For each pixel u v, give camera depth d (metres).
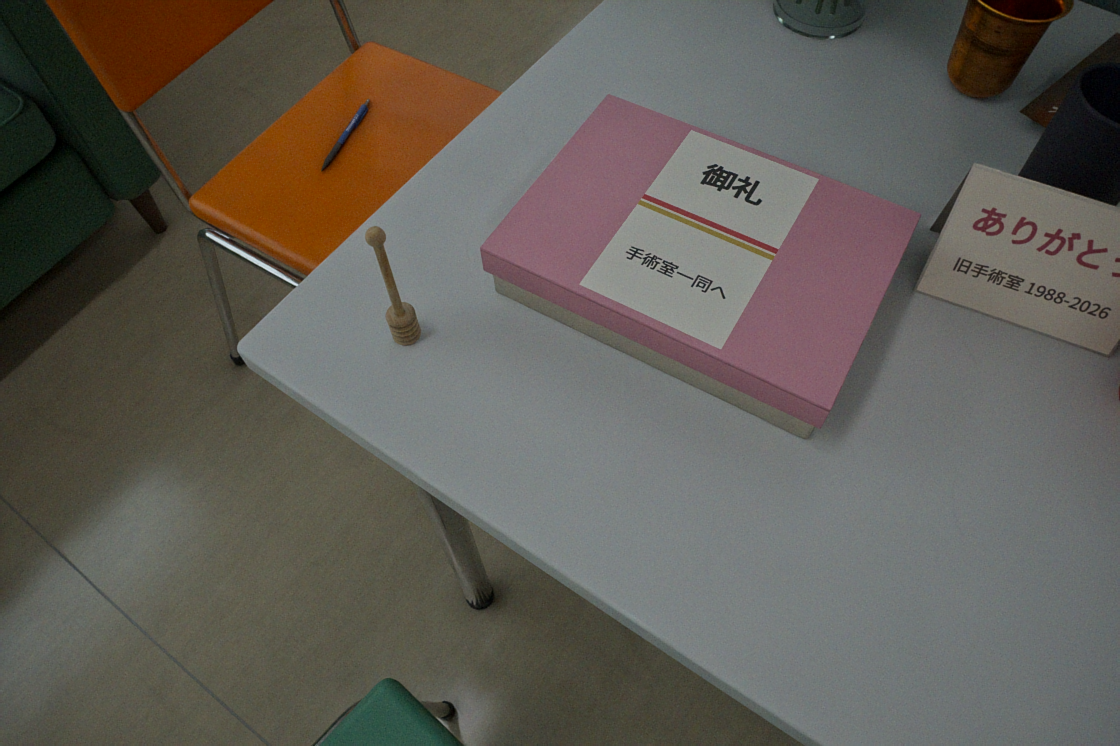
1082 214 0.489
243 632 1.142
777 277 0.514
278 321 0.568
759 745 1.049
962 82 0.659
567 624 1.140
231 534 1.221
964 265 0.541
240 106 1.734
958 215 0.523
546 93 0.687
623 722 1.069
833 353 0.483
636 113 0.597
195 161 1.648
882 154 0.640
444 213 0.618
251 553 1.204
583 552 0.475
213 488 1.262
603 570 0.469
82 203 1.316
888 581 0.461
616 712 1.076
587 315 0.527
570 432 0.517
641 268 0.520
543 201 0.553
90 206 1.332
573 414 0.524
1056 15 0.592
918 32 0.722
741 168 0.565
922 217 0.605
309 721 1.078
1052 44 0.712
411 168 1.020
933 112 0.665
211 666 1.118
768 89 0.684
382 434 0.519
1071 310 0.528
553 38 1.825
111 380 1.372
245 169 1.028
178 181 1.005
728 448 0.508
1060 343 0.543
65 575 1.191
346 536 1.216
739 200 0.549
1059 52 0.706
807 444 0.508
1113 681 0.427
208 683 1.106
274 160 1.035
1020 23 0.591
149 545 1.214
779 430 0.514
